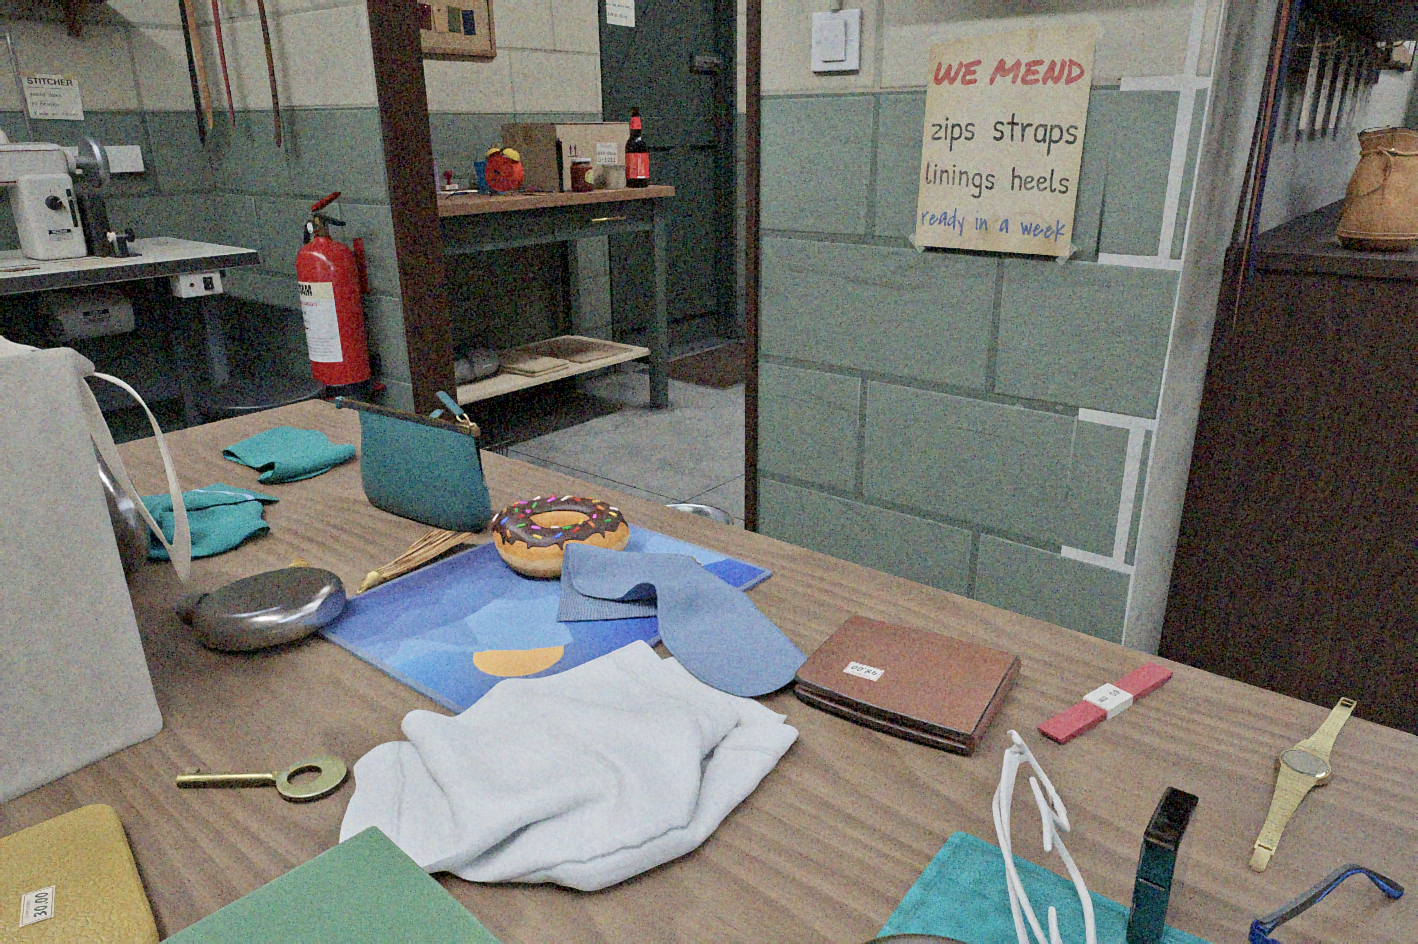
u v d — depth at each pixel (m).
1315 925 0.405
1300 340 1.428
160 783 0.499
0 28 2.426
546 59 3.766
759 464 1.831
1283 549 1.520
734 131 4.725
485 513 0.793
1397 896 0.418
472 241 2.999
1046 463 1.469
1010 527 1.536
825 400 1.695
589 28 3.900
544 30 3.729
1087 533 1.458
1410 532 1.406
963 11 1.364
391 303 2.463
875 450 1.658
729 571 0.722
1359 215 1.365
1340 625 1.498
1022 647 0.621
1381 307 1.355
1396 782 0.492
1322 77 1.780
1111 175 1.300
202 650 0.625
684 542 0.773
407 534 0.800
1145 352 1.334
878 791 0.488
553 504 0.758
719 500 2.920
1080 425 1.420
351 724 0.547
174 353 2.763
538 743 0.491
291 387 2.361
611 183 3.446
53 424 0.470
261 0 2.376
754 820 0.469
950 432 1.558
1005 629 0.643
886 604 0.678
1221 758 0.512
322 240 2.382
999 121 1.370
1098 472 1.422
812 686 0.551
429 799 0.465
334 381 2.452
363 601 0.681
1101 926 0.400
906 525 1.659
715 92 4.702
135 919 0.392
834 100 1.528
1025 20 1.315
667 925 0.408
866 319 1.599
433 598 0.685
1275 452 1.490
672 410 3.841
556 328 4.100
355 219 2.461
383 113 2.247
